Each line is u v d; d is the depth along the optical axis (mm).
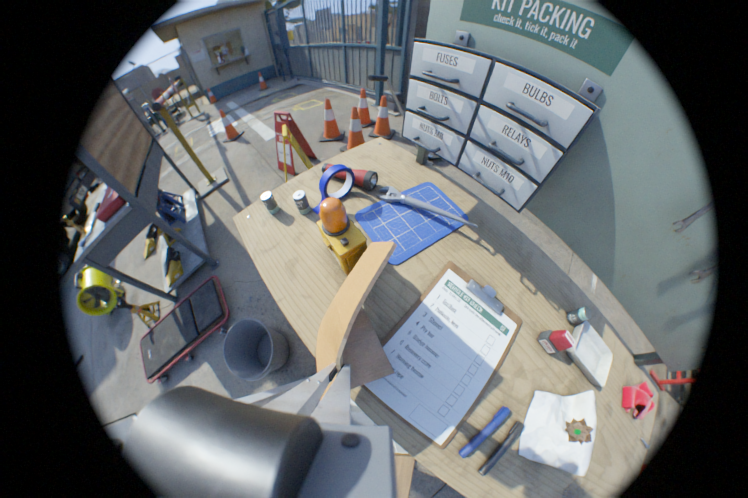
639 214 188
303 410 84
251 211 469
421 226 466
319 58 2869
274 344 791
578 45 121
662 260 173
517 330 352
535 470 205
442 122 295
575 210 298
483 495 191
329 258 414
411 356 325
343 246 325
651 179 146
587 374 283
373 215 473
